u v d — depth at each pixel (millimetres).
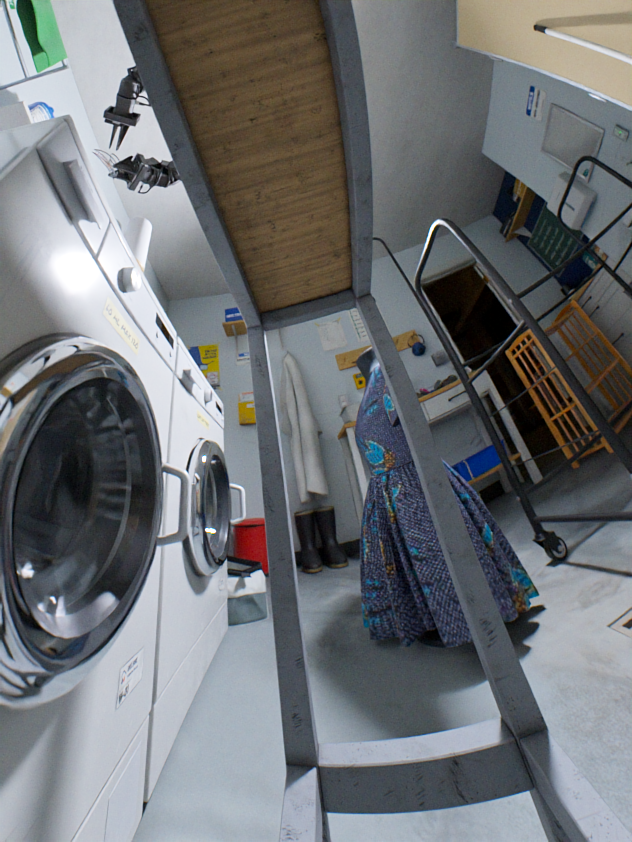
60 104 1735
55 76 1727
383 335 479
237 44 417
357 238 509
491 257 2099
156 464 303
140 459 299
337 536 613
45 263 330
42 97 1551
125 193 2317
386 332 482
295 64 428
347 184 506
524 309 474
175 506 324
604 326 639
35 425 161
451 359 289
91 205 436
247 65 428
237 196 511
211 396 783
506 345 501
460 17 1310
